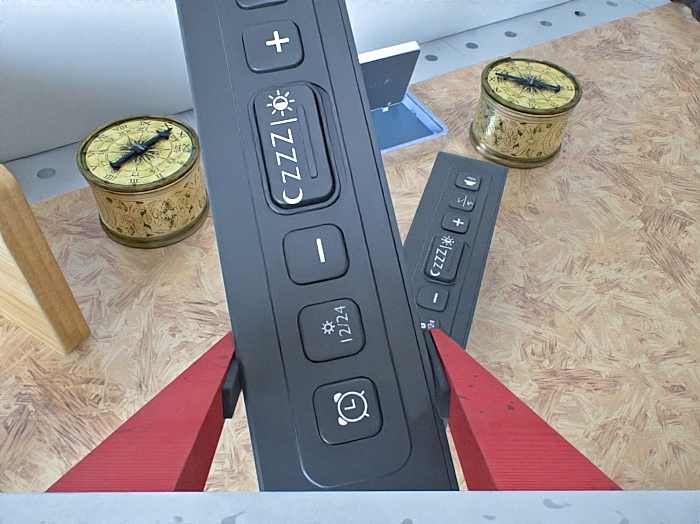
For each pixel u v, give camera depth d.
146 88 0.463
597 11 0.651
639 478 0.301
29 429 0.305
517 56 0.577
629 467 0.305
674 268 0.399
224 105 0.146
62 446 0.299
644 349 0.354
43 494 0.055
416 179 0.448
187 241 0.396
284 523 0.052
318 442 0.130
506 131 0.444
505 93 0.437
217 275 0.378
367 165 0.144
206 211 0.408
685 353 0.353
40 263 0.284
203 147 0.144
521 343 0.353
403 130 0.484
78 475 0.092
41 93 0.423
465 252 0.303
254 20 0.150
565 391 0.333
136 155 0.372
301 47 0.148
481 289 0.379
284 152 0.141
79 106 0.444
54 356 0.334
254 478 0.293
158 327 0.350
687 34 0.622
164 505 0.054
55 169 0.440
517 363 0.344
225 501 0.055
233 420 0.313
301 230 0.139
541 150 0.453
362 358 0.134
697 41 0.613
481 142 0.467
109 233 0.391
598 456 0.308
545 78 0.453
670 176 0.464
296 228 0.140
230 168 0.143
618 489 0.089
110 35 0.422
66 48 0.412
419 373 0.134
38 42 0.399
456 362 0.135
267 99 0.143
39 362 0.331
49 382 0.323
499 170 0.350
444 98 0.523
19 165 0.441
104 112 0.458
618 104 0.528
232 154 0.144
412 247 0.306
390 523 0.052
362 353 0.134
